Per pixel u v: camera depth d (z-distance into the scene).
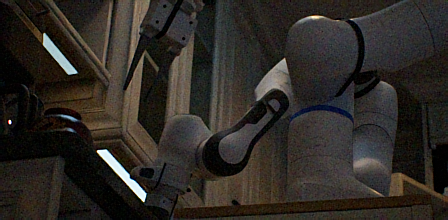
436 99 4.266
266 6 3.822
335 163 1.601
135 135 2.560
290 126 1.675
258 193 3.667
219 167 2.141
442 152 4.251
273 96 2.238
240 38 3.643
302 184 1.571
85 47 2.428
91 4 2.675
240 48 3.628
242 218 1.437
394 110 2.288
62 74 2.571
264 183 3.762
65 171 1.550
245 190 3.501
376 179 2.104
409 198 1.385
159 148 2.220
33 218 1.460
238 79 3.559
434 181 4.284
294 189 1.590
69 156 1.501
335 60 1.643
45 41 2.408
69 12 2.686
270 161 3.886
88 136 1.596
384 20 1.705
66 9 2.694
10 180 1.505
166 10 1.796
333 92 1.710
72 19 2.670
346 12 3.845
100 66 2.505
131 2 2.669
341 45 1.642
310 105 1.729
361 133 2.242
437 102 4.267
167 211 2.014
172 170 2.179
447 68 4.171
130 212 1.684
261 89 2.283
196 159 2.224
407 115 4.548
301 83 1.693
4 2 1.738
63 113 1.611
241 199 3.437
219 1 3.445
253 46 3.827
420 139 4.601
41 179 1.490
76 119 1.600
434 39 1.706
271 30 3.949
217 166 2.141
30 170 1.504
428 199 1.377
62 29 2.326
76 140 1.491
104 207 1.670
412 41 1.699
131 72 1.774
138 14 2.659
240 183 3.445
